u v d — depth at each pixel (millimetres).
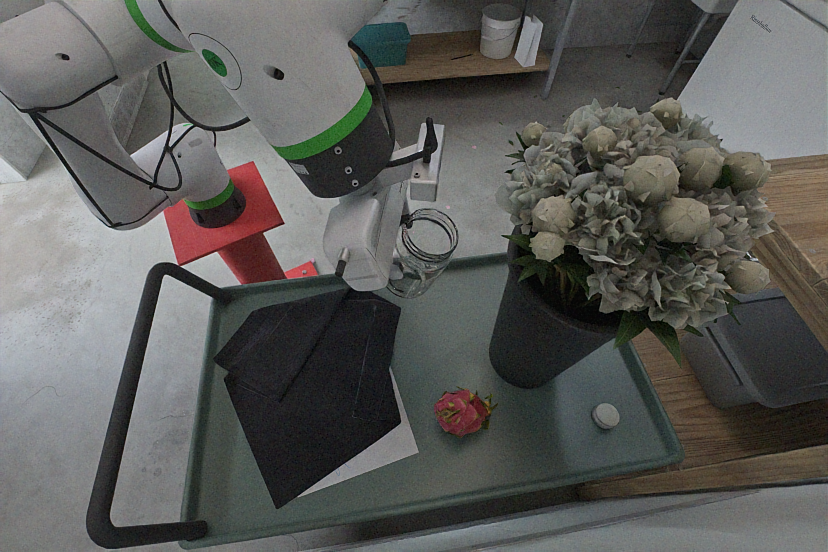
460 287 817
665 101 336
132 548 1198
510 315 531
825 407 835
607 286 317
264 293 807
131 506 1262
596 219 313
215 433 657
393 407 668
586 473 598
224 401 687
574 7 2042
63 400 1452
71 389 1475
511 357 605
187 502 575
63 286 1733
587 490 1207
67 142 554
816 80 1487
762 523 335
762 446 793
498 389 699
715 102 1954
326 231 376
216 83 2627
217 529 581
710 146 322
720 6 2065
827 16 1411
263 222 1049
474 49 2479
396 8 2486
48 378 1498
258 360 722
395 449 644
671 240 291
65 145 560
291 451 640
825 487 466
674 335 320
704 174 300
